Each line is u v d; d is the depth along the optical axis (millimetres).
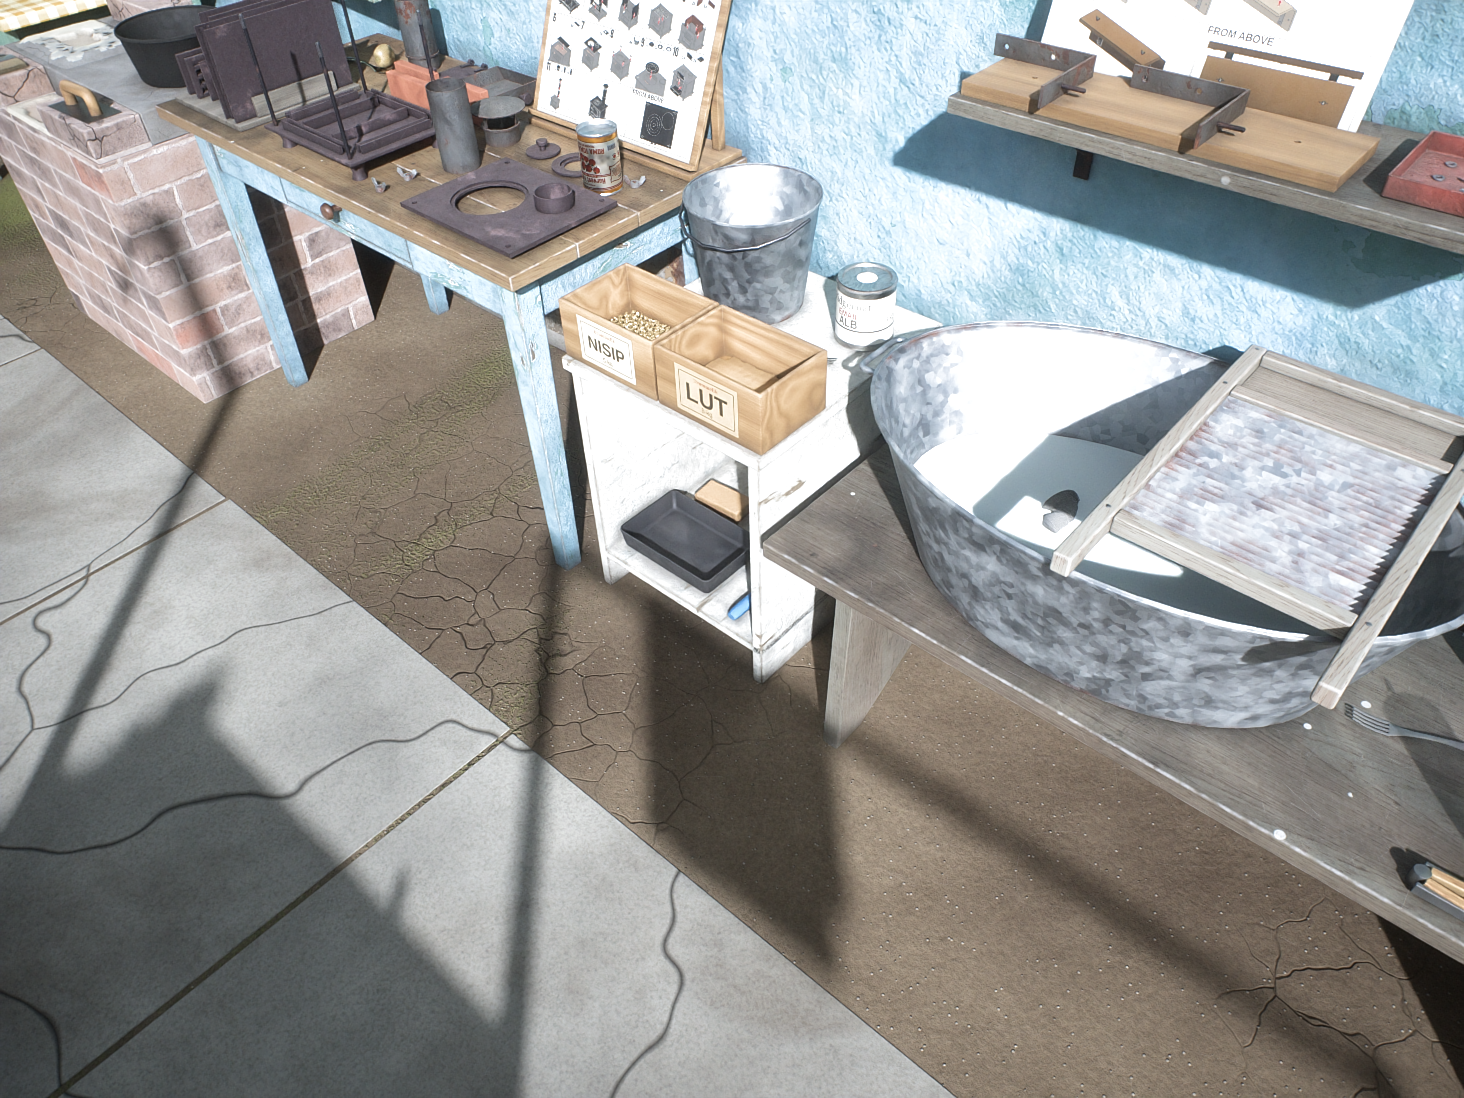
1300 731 1377
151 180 2401
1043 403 1683
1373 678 1436
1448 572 1284
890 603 1567
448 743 1926
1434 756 1343
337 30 2252
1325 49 1246
